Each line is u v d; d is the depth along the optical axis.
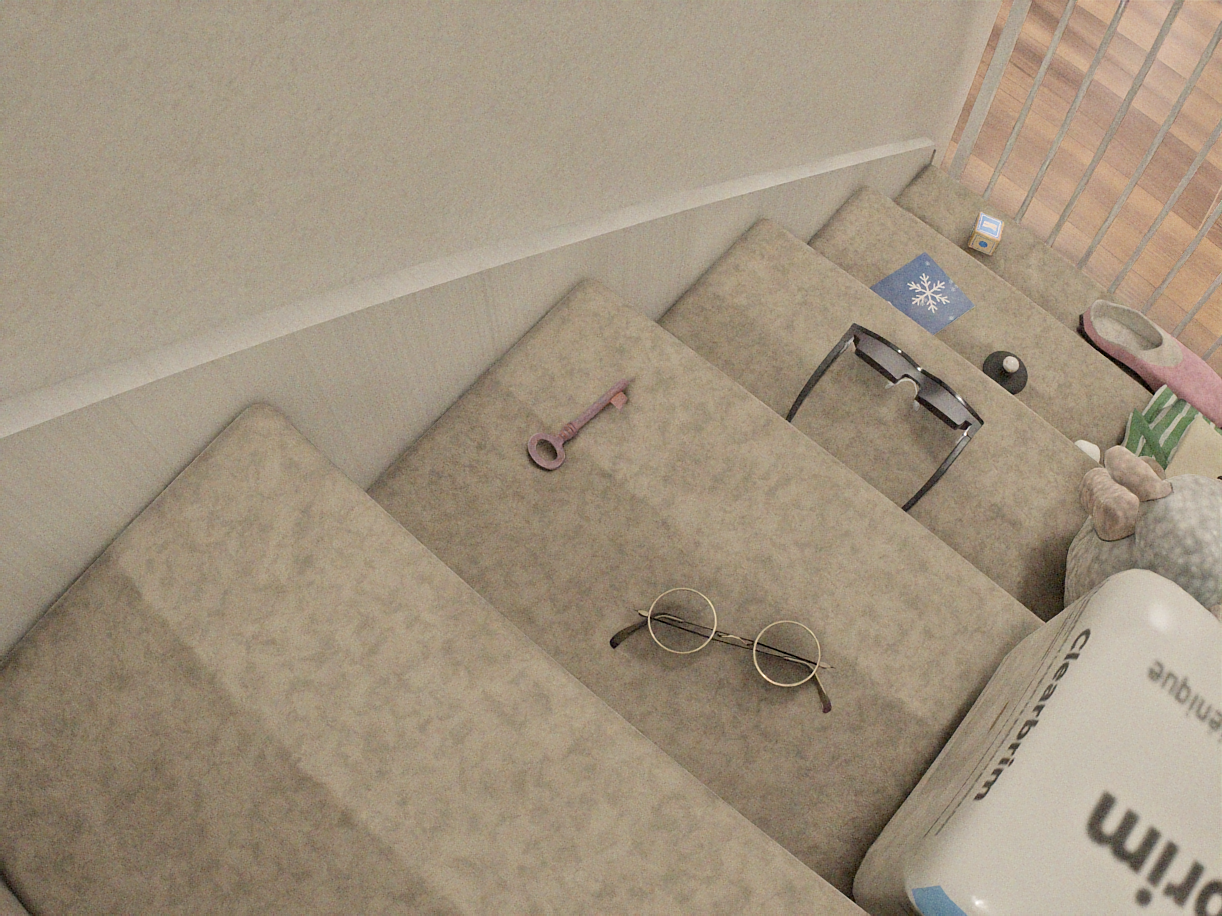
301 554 0.501
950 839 0.444
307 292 0.558
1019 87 1.847
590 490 0.714
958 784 0.498
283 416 0.544
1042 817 0.432
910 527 0.701
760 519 0.705
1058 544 0.888
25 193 0.356
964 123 1.804
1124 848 0.423
